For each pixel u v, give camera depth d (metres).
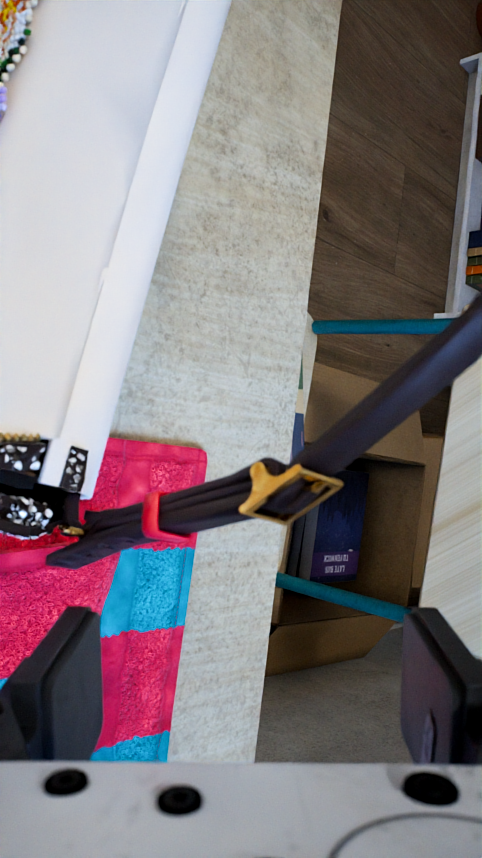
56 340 0.159
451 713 0.114
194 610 0.367
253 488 0.120
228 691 0.391
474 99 1.979
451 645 0.128
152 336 0.333
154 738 0.348
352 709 1.161
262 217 0.381
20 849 0.065
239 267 0.371
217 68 0.349
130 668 0.334
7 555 0.268
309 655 1.252
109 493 0.318
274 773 0.081
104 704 0.325
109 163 0.167
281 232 0.393
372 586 1.437
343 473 1.388
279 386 0.402
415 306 1.879
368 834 0.067
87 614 0.148
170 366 0.343
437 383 0.109
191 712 0.371
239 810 0.072
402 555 1.394
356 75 1.617
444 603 0.701
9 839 0.067
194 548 0.358
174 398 0.346
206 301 0.356
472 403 0.714
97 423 0.169
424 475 1.382
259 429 0.392
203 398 0.360
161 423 0.341
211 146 0.350
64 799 0.074
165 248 0.335
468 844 0.066
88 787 0.077
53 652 0.126
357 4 1.601
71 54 0.157
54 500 0.181
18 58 0.153
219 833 0.067
